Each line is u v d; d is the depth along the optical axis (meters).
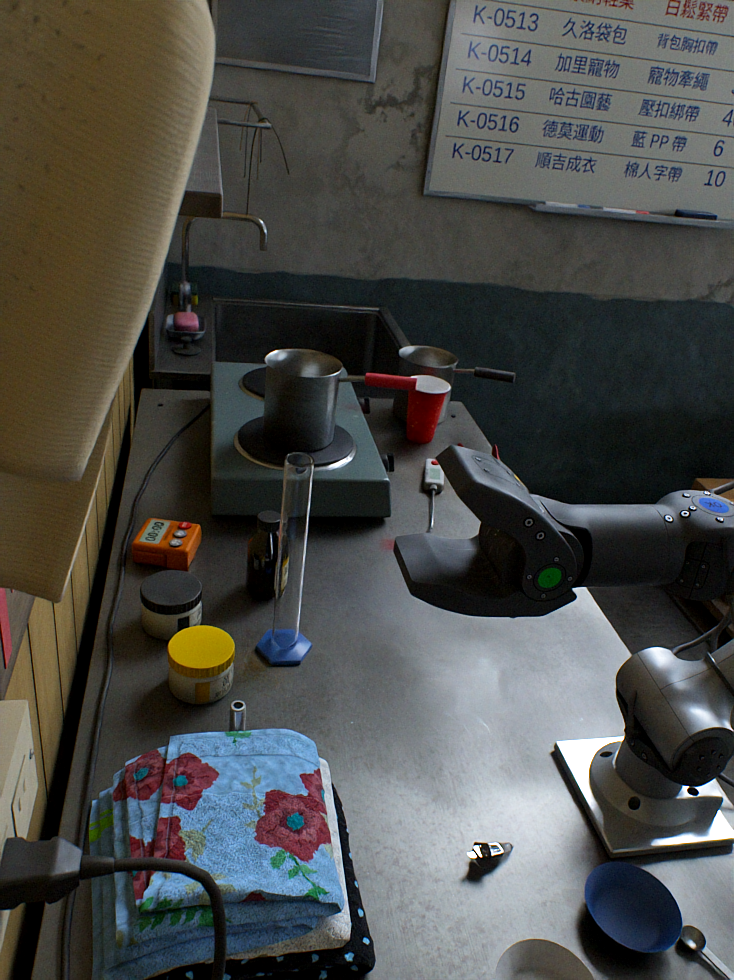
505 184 2.151
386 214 2.153
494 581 0.604
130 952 0.574
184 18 0.239
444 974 0.626
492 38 1.970
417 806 0.763
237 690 0.870
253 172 2.044
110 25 0.229
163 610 0.903
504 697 0.909
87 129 0.239
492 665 0.955
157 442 1.359
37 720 0.701
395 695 0.891
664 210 2.261
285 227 2.125
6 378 0.266
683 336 2.489
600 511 0.613
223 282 2.169
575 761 0.821
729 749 0.712
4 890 0.379
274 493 1.155
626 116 2.116
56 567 0.322
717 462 2.755
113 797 0.696
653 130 2.146
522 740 0.854
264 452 1.186
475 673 0.939
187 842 0.631
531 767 0.822
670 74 2.082
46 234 0.250
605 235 2.285
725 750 0.703
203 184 0.660
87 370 0.271
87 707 0.824
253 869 0.616
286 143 2.024
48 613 0.743
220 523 1.160
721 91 2.125
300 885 0.606
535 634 1.017
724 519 0.618
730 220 2.311
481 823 0.755
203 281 2.159
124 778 0.712
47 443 0.278
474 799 0.778
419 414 1.443
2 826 0.394
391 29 1.937
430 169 2.101
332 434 1.229
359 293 2.248
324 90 1.979
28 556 0.321
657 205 2.250
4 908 0.385
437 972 0.627
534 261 2.288
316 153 2.047
